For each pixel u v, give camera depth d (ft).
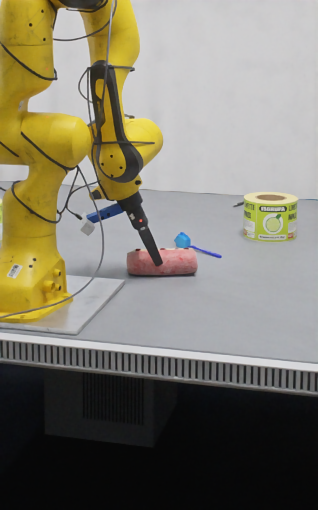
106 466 7.283
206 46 9.408
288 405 8.420
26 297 5.698
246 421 8.090
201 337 5.519
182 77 9.518
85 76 9.747
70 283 6.424
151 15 9.504
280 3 9.179
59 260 6.026
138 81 9.626
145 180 9.774
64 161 5.815
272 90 9.318
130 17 6.065
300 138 9.311
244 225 7.865
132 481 7.062
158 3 9.460
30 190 5.836
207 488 6.974
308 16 9.122
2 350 5.505
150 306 6.062
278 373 5.123
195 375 5.246
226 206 9.017
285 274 6.807
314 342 5.461
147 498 6.824
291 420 8.120
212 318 5.849
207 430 7.912
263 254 7.334
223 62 9.395
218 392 8.679
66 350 5.398
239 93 9.394
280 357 5.225
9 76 5.735
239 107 9.415
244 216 7.859
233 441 7.721
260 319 5.842
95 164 6.502
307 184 9.381
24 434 7.798
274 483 7.058
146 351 5.314
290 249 7.491
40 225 5.906
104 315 5.880
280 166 9.414
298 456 7.481
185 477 7.131
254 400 8.516
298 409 8.340
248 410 8.307
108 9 5.964
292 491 6.947
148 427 7.574
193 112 9.527
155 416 7.608
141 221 6.532
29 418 8.096
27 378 8.944
